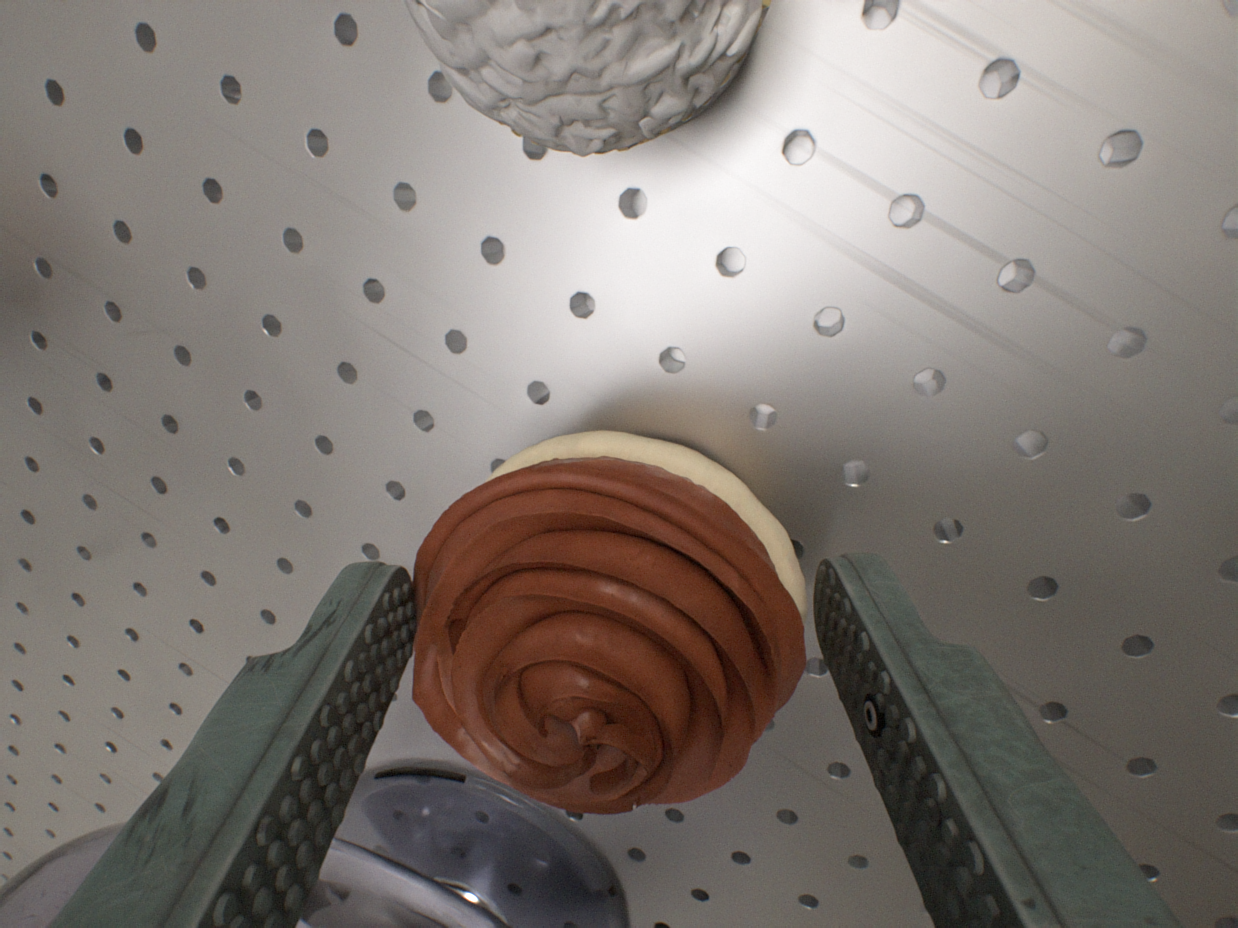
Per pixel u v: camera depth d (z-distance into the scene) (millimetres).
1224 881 163
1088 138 115
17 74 169
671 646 102
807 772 185
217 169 164
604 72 87
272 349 180
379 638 107
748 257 138
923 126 121
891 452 145
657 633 98
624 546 102
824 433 148
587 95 91
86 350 198
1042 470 138
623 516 102
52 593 250
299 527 202
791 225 133
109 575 236
